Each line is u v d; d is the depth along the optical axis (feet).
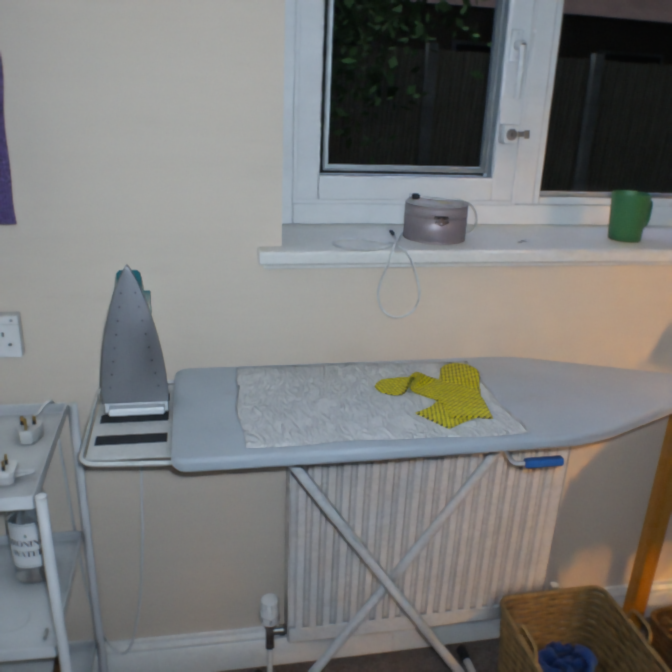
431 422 4.116
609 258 5.097
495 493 5.443
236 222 4.640
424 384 4.586
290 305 4.918
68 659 4.098
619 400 4.510
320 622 5.598
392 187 5.507
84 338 4.722
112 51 4.133
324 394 4.424
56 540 5.090
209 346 4.912
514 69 5.355
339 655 6.090
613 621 5.748
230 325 4.887
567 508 6.061
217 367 4.765
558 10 5.262
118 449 3.799
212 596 5.681
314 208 5.437
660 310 5.518
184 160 4.437
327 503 4.523
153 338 4.002
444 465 5.256
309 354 5.078
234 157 4.489
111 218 4.478
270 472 5.366
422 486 5.309
